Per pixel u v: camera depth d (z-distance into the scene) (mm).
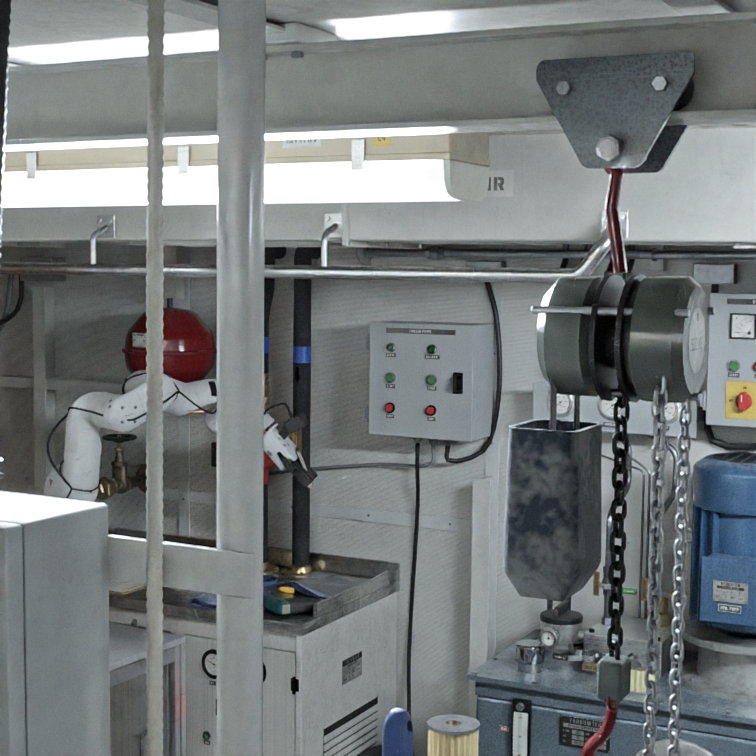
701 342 1440
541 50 1475
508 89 1496
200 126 1685
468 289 3598
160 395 1181
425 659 3732
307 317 3738
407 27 1591
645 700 1414
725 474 2959
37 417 4216
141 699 3519
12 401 4356
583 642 3270
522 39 1484
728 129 2383
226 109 1151
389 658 3716
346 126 1558
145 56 1680
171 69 1700
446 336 3479
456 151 1992
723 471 2967
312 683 3333
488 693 3134
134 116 1731
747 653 2945
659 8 1451
